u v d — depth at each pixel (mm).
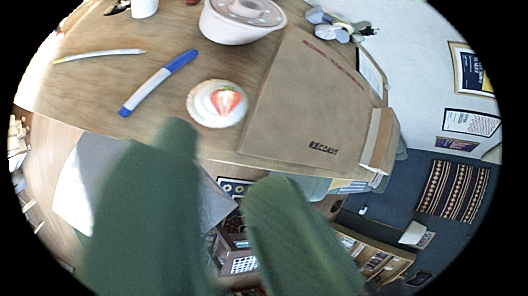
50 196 389
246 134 217
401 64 383
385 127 367
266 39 219
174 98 178
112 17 76
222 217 442
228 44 184
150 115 167
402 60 355
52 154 459
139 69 145
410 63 339
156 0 81
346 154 342
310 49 250
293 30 225
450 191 754
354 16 252
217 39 165
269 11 133
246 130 220
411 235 815
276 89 227
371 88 417
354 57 358
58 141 498
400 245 1019
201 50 178
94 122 128
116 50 111
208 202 415
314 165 290
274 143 239
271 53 228
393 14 141
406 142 1415
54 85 67
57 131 483
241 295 1316
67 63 69
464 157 675
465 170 607
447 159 959
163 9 120
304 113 259
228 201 444
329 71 281
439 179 991
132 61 136
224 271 829
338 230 1829
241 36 154
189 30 159
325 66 274
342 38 295
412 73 391
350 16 261
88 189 240
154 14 118
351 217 1993
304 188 868
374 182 1477
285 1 217
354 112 339
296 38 231
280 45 219
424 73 332
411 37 195
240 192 1273
